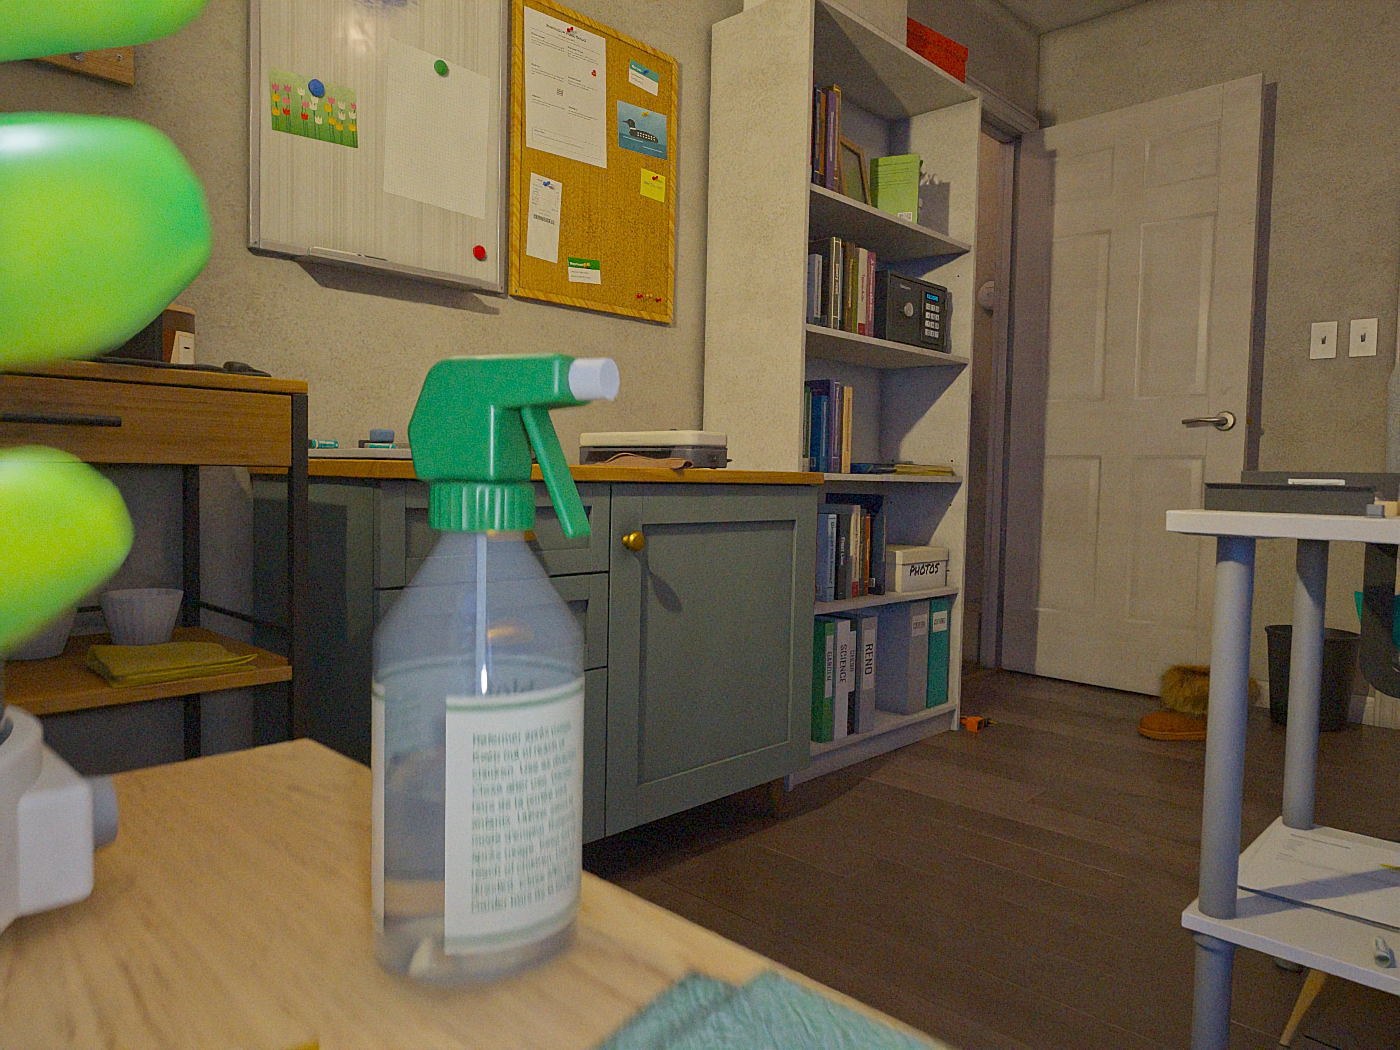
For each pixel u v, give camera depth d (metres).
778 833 1.935
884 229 2.482
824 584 2.350
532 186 1.958
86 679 1.124
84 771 1.438
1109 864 1.811
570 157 2.025
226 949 0.291
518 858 0.270
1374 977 0.996
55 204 0.064
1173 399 3.161
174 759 1.530
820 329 2.196
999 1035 1.244
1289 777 1.415
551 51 1.975
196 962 0.283
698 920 1.549
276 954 0.289
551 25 1.972
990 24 3.331
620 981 0.278
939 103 2.712
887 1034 0.231
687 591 1.728
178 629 1.478
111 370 1.059
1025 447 3.542
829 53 2.408
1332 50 2.964
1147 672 3.239
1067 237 3.412
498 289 1.907
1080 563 3.401
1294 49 3.036
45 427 1.016
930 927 1.542
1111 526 3.318
